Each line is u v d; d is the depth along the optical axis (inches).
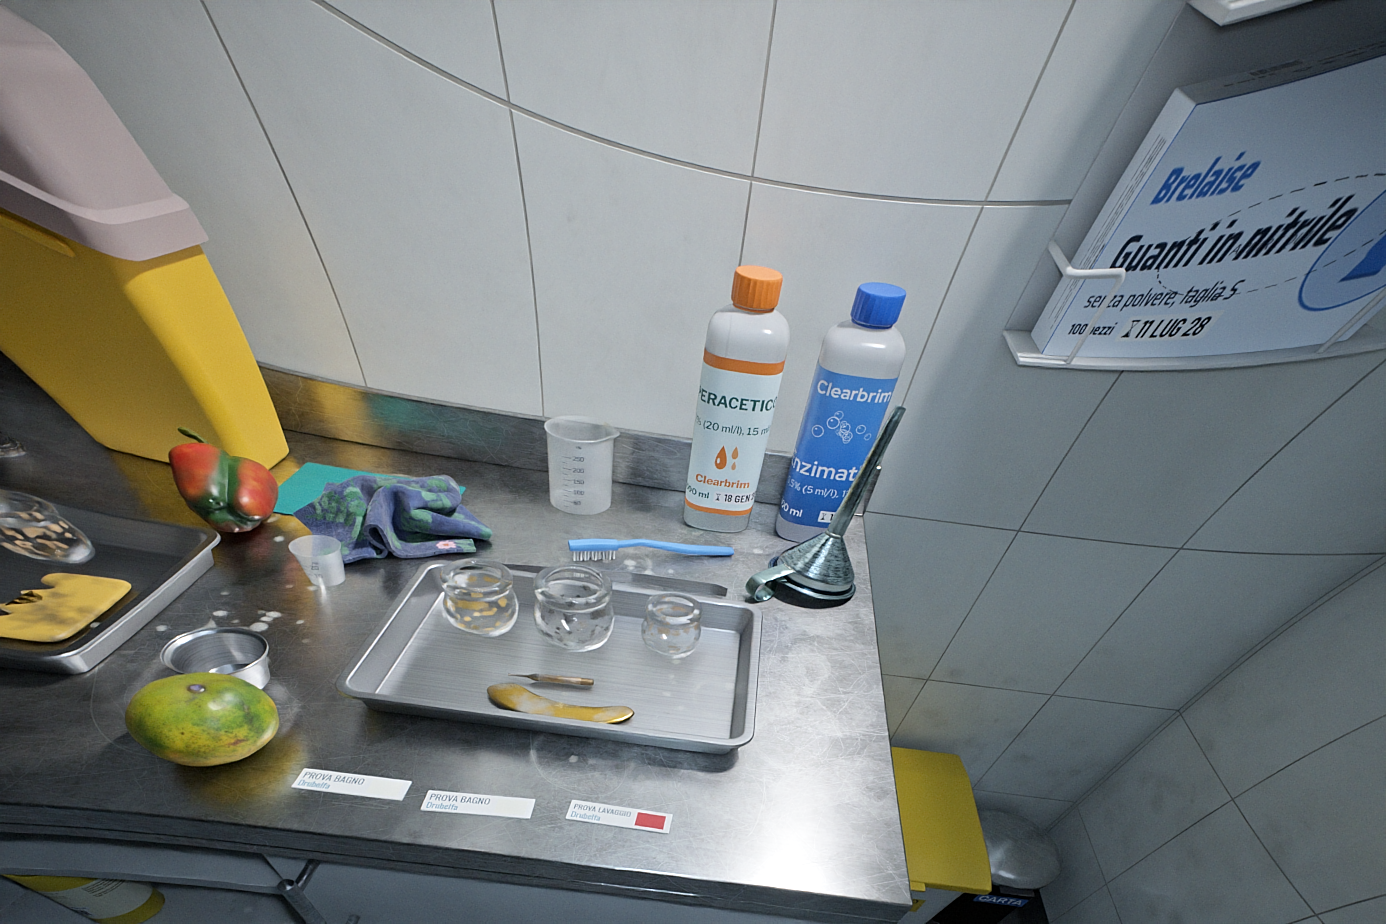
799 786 21.72
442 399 32.79
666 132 25.71
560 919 25.33
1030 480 33.43
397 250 28.79
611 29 24.83
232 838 19.28
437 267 28.93
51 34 27.87
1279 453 32.27
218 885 28.32
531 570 27.90
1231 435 31.64
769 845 19.96
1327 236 25.20
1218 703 42.08
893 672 44.41
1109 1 24.44
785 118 25.32
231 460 26.71
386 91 26.37
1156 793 45.62
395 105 26.48
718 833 20.07
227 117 27.69
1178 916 42.09
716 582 29.44
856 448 28.65
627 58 25.04
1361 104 23.76
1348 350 26.51
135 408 28.79
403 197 27.75
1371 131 24.06
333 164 27.65
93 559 25.56
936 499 34.58
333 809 19.25
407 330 30.71
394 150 27.08
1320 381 30.42
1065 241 26.91
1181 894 42.13
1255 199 24.47
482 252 28.37
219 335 28.15
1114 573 37.20
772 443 32.99
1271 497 33.72
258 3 26.16
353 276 29.64
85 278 25.75
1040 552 36.52
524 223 27.59
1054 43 24.67
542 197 27.06
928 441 32.31
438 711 21.54
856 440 28.37
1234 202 24.45
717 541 31.81
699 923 24.54
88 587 23.96
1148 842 45.53
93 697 21.18
